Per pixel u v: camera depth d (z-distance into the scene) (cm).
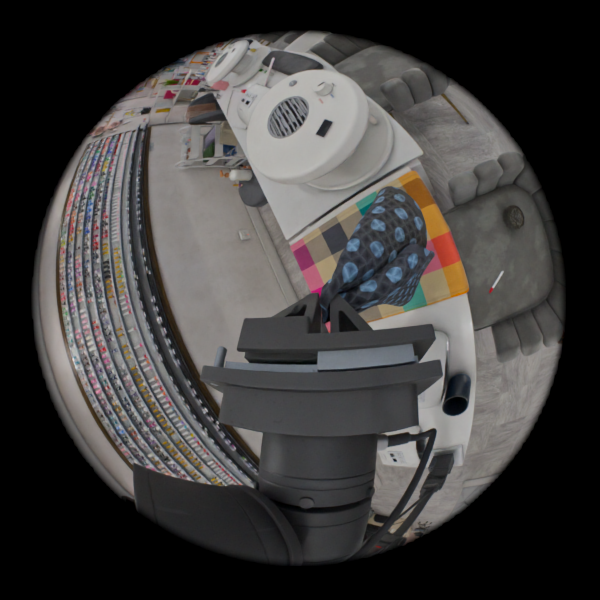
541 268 22.9
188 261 130.0
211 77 36.4
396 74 27.6
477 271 47.4
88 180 61.8
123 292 90.1
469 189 32.3
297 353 9.1
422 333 7.3
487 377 79.3
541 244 20.5
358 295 14.0
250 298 156.1
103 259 82.2
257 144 36.6
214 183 158.5
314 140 27.9
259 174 64.1
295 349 8.1
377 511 241.2
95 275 74.7
